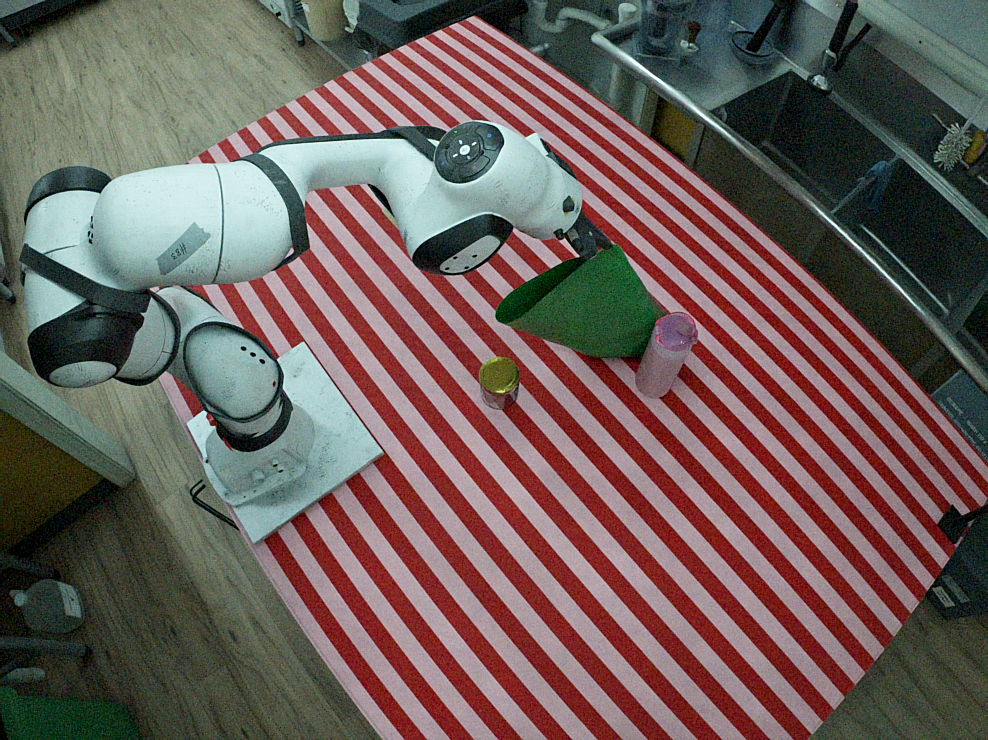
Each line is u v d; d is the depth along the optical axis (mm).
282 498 1076
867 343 1228
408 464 1122
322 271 1314
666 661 958
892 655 1623
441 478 1110
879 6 1296
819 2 1408
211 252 492
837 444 1126
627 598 1010
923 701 1545
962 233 1397
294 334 1245
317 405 1158
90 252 466
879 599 982
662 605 1003
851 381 1187
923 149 1400
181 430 2006
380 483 1106
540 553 1048
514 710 927
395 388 1190
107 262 455
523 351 1223
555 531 1066
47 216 468
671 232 1355
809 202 1314
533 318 985
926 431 1131
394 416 1164
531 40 2750
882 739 1504
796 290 1288
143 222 449
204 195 478
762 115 1713
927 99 1299
